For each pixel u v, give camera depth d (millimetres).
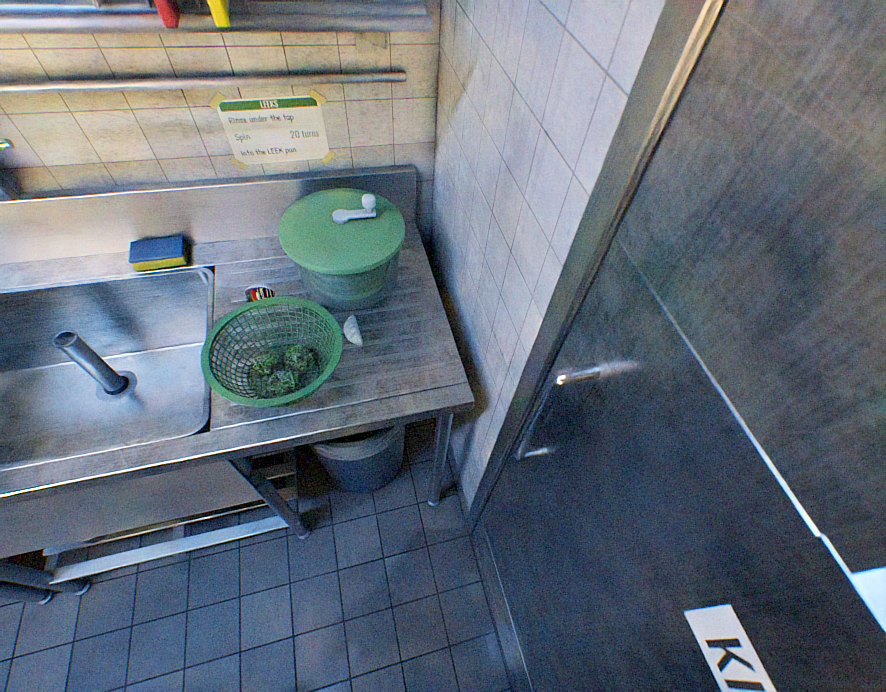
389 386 892
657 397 413
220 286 996
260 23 544
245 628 1311
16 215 898
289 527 1336
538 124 542
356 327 936
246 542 1441
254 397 850
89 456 761
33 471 739
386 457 1346
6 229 915
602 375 501
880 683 261
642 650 524
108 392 1100
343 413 849
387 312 998
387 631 1340
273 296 964
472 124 771
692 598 416
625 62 376
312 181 1008
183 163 929
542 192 563
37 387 1099
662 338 392
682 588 428
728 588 368
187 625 1302
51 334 1056
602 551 579
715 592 384
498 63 623
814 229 251
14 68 735
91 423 1060
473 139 779
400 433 1266
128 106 821
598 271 472
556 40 471
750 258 294
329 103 909
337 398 866
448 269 1138
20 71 740
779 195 268
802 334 269
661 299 385
